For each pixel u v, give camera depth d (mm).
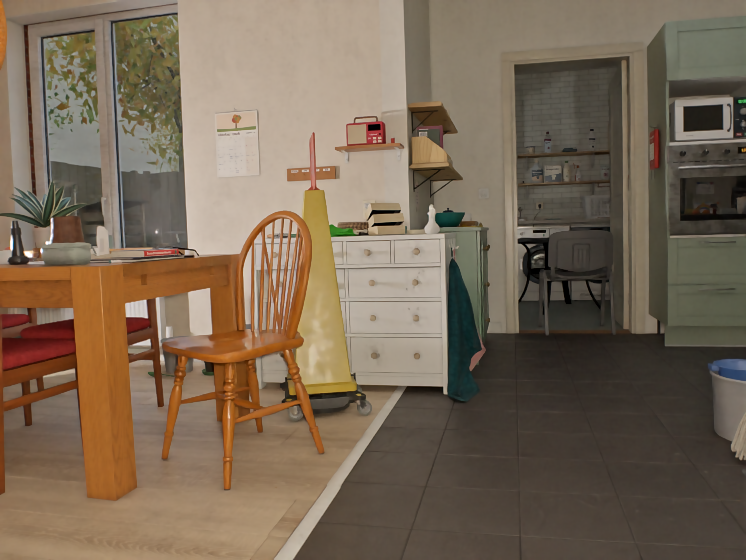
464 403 3004
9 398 3332
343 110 3868
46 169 4596
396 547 1643
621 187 4950
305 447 2449
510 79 4823
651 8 4573
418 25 4352
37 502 1977
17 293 2036
